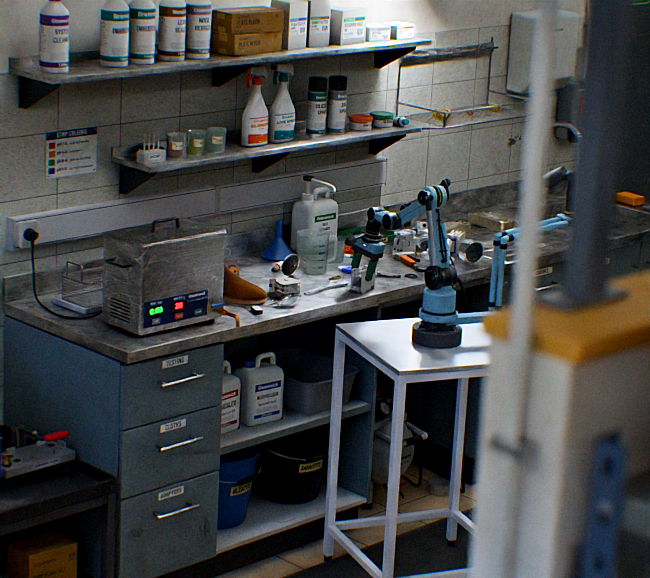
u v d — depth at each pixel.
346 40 6.384
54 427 5.719
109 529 5.530
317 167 6.672
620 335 1.751
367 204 6.912
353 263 6.118
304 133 6.495
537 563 1.790
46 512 5.333
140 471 5.566
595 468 1.746
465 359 5.664
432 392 6.947
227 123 6.310
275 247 6.446
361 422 6.346
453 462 6.257
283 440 6.187
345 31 6.369
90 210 5.927
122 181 6.030
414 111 6.978
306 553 6.226
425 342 5.758
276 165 6.525
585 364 1.738
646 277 1.946
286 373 6.458
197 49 5.926
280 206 6.587
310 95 6.431
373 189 6.916
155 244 5.460
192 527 5.782
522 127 7.468
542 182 1.692
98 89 5.879
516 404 1.748
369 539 6.364
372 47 6.407
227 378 5.914
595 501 1.752
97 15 5.814
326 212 6.530
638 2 8.209
